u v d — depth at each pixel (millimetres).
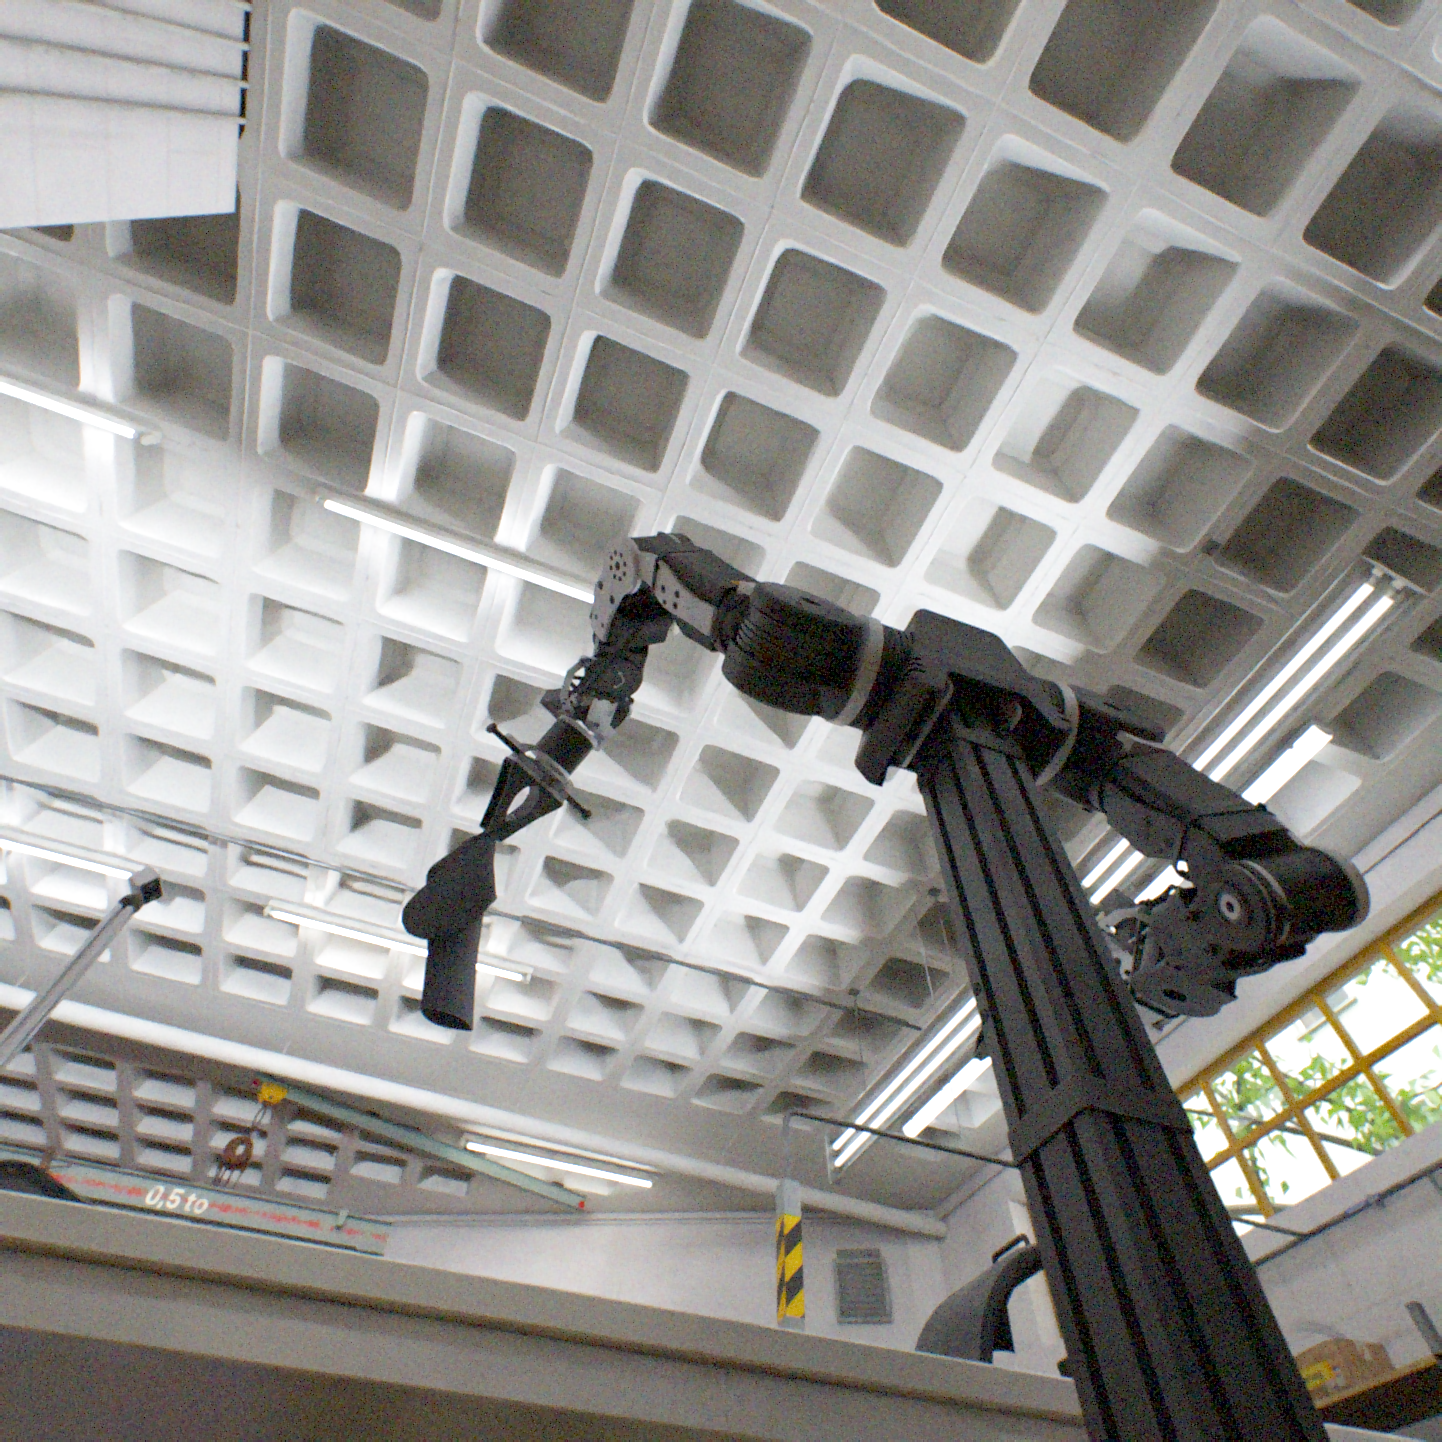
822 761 3875
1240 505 3108
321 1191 6526
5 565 3469
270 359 2911
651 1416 464
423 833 4189
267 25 2362
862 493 3426
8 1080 5886
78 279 2756
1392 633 3411
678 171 2543
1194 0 2369
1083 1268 339
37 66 1773
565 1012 5029
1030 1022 423
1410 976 3831
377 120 2734
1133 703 3963
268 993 5065
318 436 3315
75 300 3071
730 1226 6378
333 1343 439
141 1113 5965
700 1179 6184
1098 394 3137
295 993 4981
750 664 652
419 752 4259
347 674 3642
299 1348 433
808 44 2400
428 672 3983
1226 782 2669
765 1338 507
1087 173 2522
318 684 3712
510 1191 6361
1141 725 692
